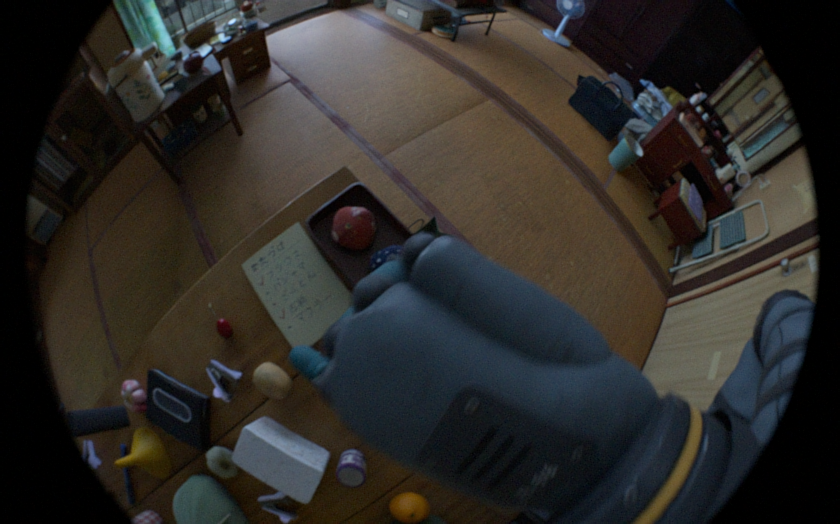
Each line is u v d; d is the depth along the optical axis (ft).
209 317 1.022
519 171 4.577
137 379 0.784
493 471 0.177
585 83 4.983
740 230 2.776
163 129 3.761
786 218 1.603
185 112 3.332
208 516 0.482
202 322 1.005
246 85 4.416
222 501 0.612
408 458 0.221
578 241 4.313
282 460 0.700
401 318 0.242
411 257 0.268
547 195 4.514
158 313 2.751
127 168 3.312
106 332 2.295
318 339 1.089
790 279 1.254
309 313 1.118
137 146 3.514
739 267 2.523
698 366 2.406
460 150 4.501
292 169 3.896
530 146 4.863
